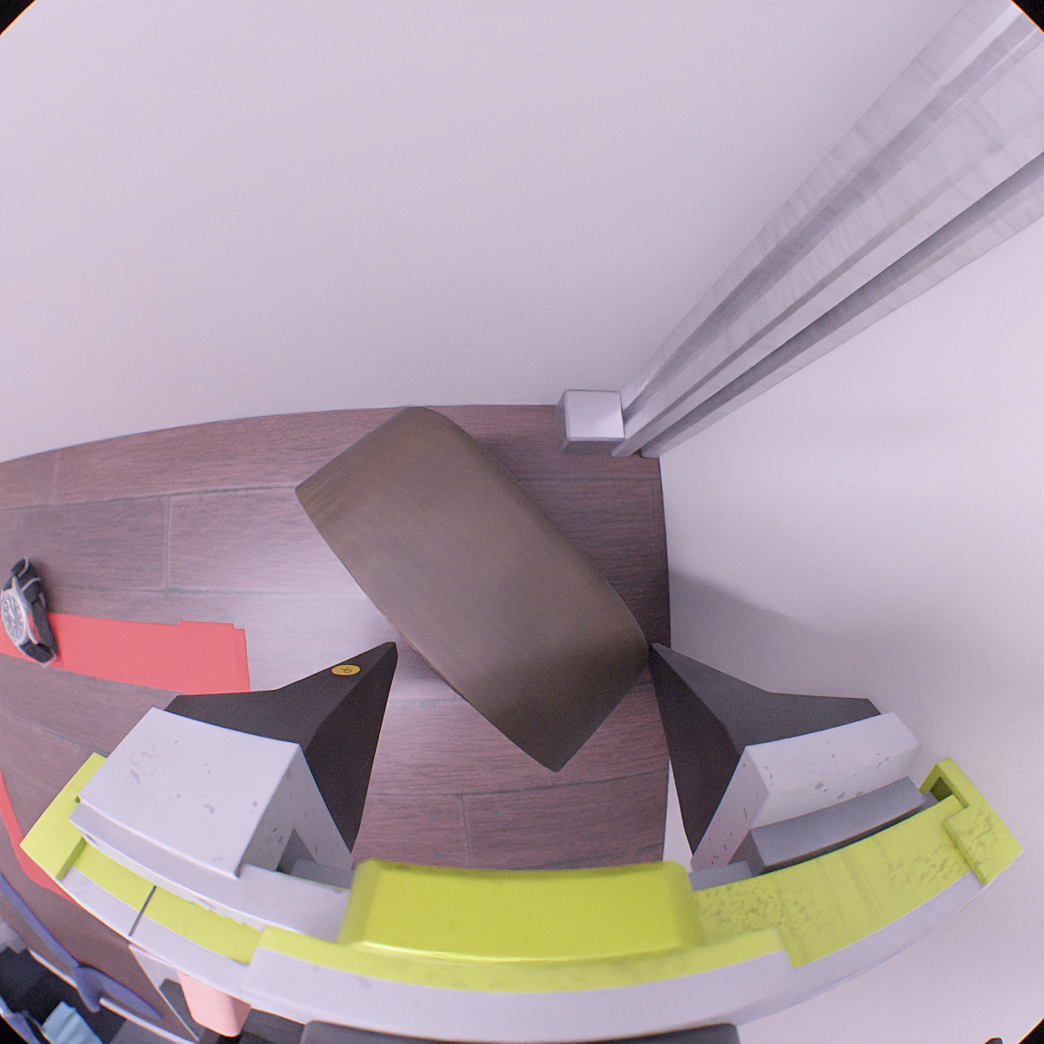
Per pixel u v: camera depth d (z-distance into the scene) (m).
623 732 0.223
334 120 0.058
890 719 0.060
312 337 0.146
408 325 0.148
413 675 0.212
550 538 0.108
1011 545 0.053
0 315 0.061
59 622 0.177
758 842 0.052
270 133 0.056
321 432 0.219
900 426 0.085
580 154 0.075
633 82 0.053
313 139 0.061
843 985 0.058
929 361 0.071
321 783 0.067
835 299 0.080
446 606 0.099
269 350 0.149
